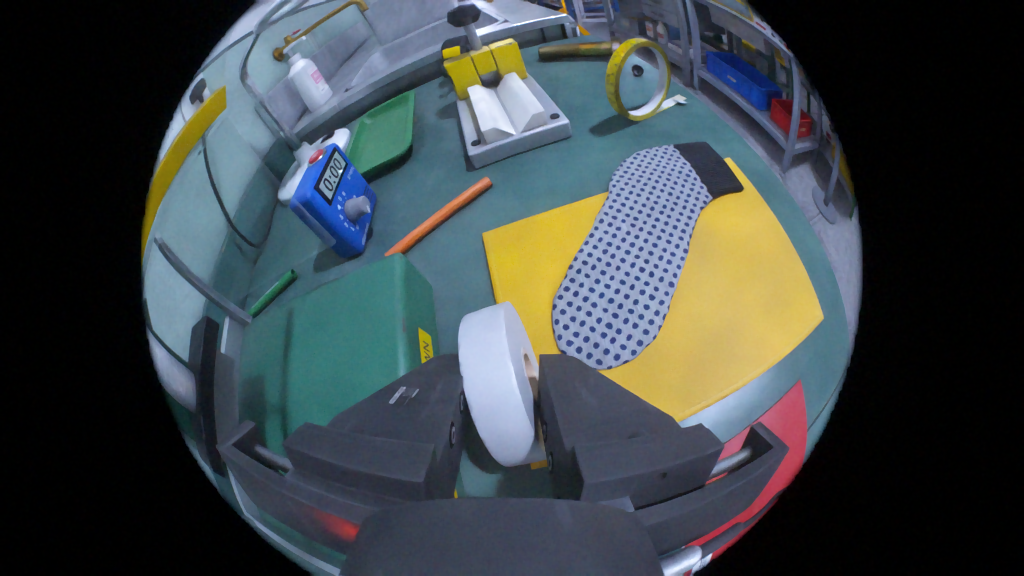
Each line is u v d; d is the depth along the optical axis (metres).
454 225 0.262
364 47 0.896
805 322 0.123
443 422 0.077
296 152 0.399
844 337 0.090
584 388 0.097
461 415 0.100
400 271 0.187
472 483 0.152
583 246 0.208
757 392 0.124
